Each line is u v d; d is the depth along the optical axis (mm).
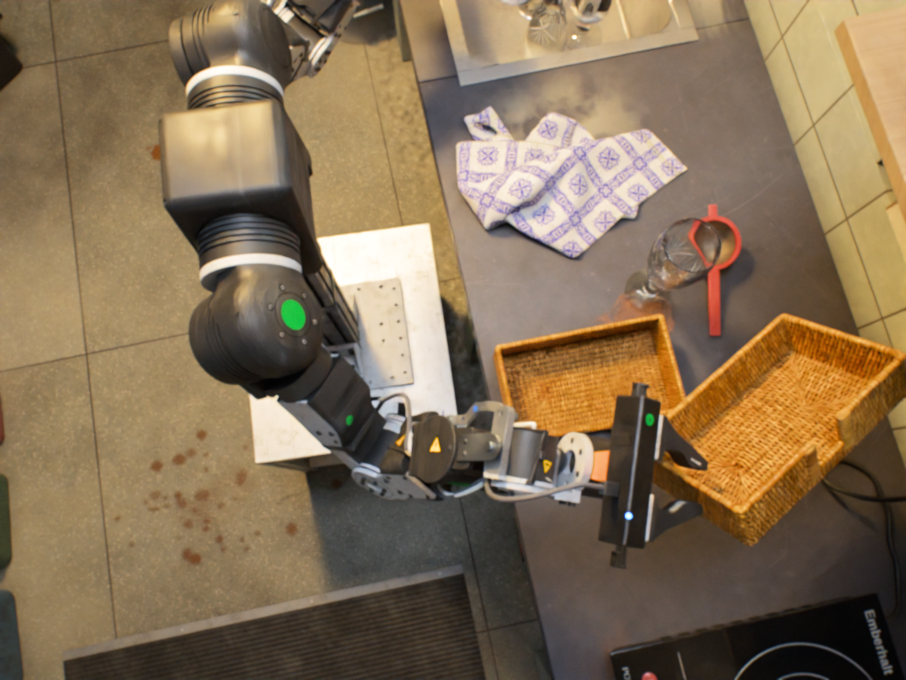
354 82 2034
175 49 699
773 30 1056
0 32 2080
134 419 1833
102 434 1826
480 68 1096
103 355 1870
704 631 863
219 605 1734
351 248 1426
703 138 1070
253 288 619
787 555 941
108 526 1777
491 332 1010
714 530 949
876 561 938
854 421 656
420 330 1389
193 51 693
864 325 987
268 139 635
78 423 1833
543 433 598
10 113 2024
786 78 1049
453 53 1102
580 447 623
